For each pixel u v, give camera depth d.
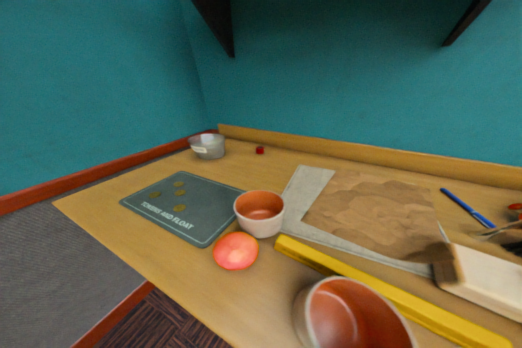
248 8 0.370
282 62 0.416
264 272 0.220
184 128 0.604
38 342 0.503
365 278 0.180
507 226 0.233
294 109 0.490
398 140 0.424
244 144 0.625
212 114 0.658
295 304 0.171
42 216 0.383
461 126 0.351
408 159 0.429
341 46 0.346
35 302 0.449
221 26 0.382
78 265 0.501
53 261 0.442
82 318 0.596
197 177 0.420
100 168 0.433
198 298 0.194
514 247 0.244
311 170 0.453
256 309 0.185
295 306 0.168
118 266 0.629
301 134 0.540
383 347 0.137
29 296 0.431
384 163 0.466
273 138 0.583
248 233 0.252
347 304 0.187
